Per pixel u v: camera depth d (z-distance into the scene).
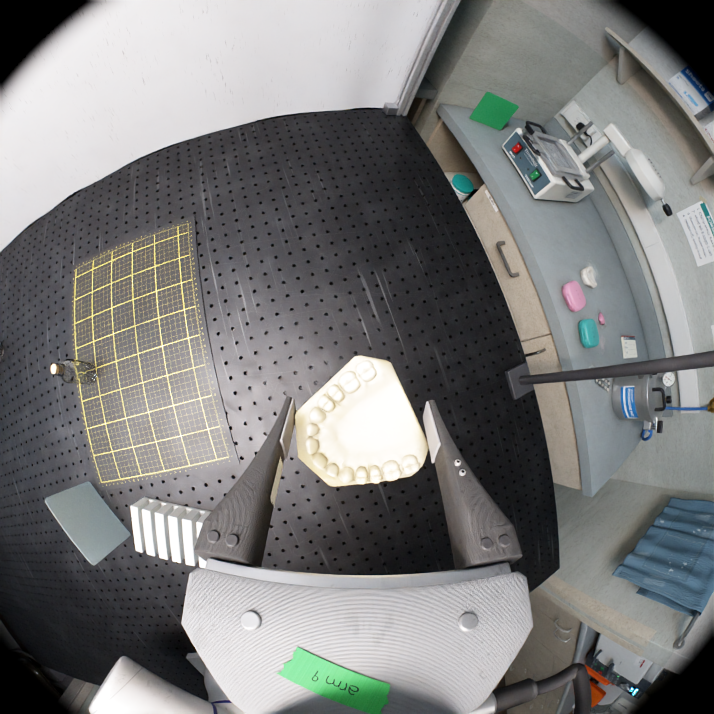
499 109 0.577
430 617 0.056
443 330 0.492
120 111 0.274
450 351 0.491
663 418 0.674
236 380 0.420
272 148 0.473
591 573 0.569
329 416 0.133
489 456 0.485
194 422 0.397
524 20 0.261
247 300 0.435
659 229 0.517
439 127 0.733
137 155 0.405
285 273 0.451
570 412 0.645
